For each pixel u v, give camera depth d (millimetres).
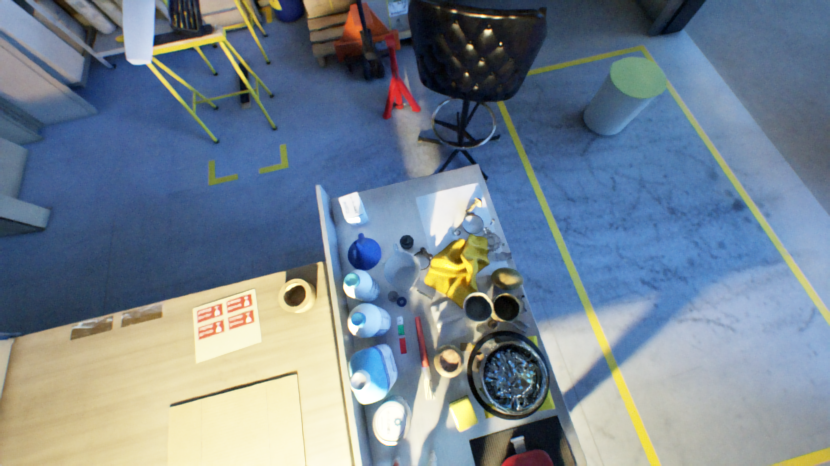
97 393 871
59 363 903
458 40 1039
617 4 2445
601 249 1771
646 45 2286
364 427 747
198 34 1551
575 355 1586
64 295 1802
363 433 727
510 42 1012
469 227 945
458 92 1293
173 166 2081
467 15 940
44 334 933
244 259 1834
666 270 1716
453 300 856
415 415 778
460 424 741
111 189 2038
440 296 877
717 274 1697
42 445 831
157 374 882
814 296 1638
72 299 1791
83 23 2402
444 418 773
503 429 760
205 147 2125
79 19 2371
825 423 1444
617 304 1664
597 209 1856
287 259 1824
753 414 1468
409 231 948
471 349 826
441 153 2034
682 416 1476
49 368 899
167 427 835
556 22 2403
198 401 849
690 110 2074
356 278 700
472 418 745
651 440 1448
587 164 1964
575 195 1893
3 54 1829
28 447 831
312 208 1933
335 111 2188
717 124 2028
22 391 880
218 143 2132
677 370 1544
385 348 754
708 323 1613
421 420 773
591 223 1827
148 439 827
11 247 1921
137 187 2036
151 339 916
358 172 2009
